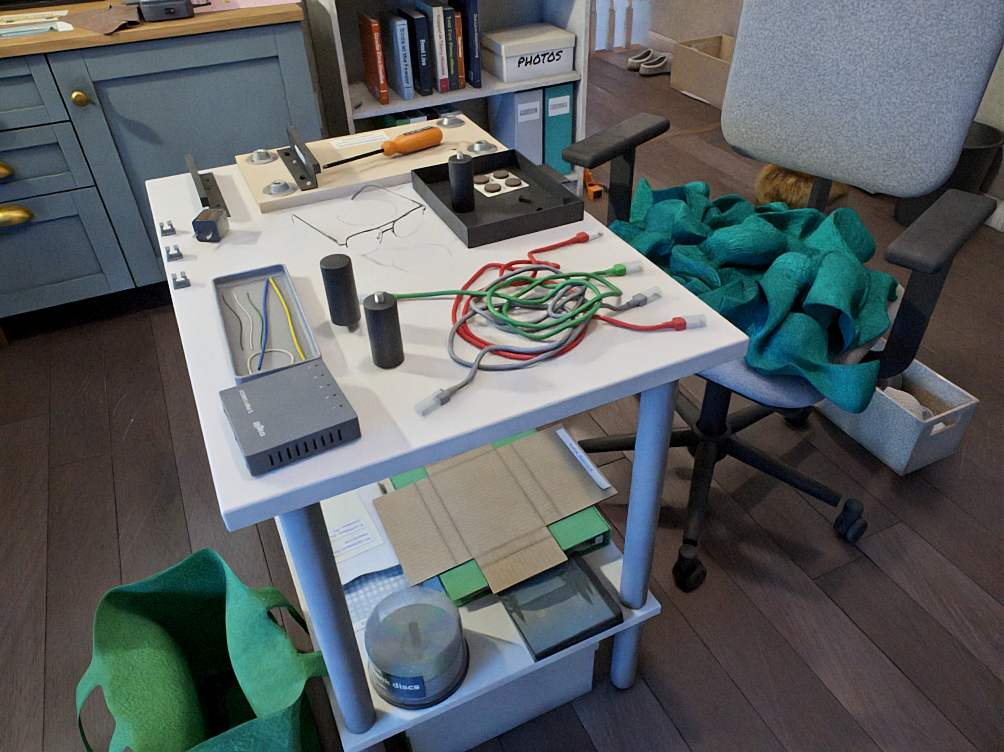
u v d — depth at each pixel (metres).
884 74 1.207
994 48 1.105
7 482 1.621
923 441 1.511
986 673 1.216
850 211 1.248
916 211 2.368
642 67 3.727
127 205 1.912
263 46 1.843
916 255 0.950
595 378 0.719
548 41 2.344
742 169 2.822
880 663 1.235
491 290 0.806
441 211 0.986
